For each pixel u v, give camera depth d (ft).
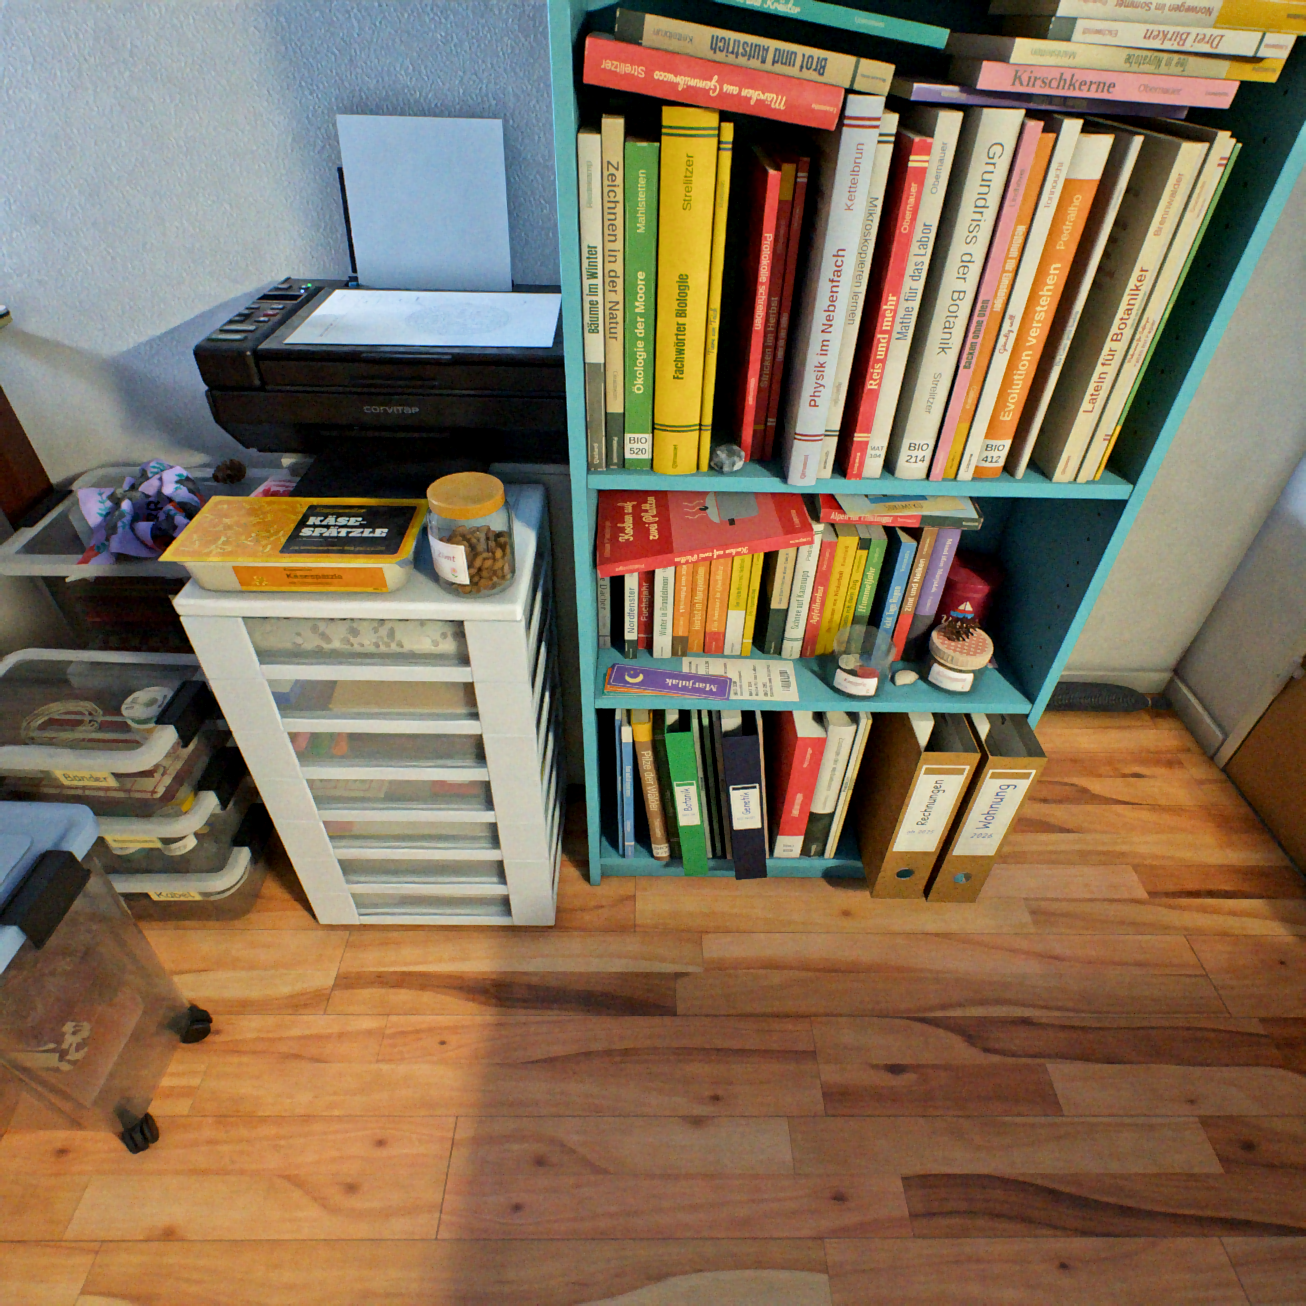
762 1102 3.325
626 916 3.986
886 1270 2.892
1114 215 2.158
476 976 3.720
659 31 1.903
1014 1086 3.402
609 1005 3.629
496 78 3.215
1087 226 2.249
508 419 2.980
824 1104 3.325
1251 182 2.162
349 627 2.808
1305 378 4.051
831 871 4.159
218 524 2.683
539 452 3.220
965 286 2.254
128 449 4.240
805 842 3.944
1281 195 2.095
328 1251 2.891
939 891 3.770
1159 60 1.941
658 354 2.385
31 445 4.054
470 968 3.750
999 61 1.958
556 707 3.858
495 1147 3.168
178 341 3.877
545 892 3.710
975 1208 3.050
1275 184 2.080
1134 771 4.851
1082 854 4.358
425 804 3.405
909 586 3.241
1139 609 5.004
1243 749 4.699
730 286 2.919
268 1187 3.041
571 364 2.366
